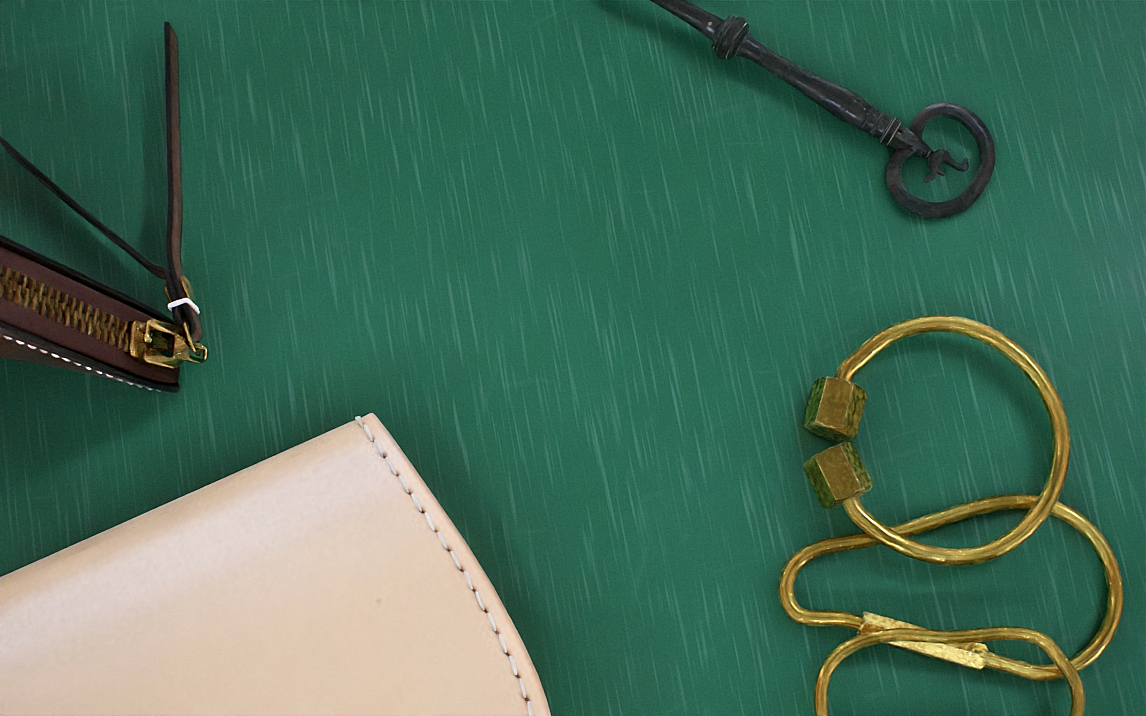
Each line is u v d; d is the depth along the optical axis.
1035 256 0.426
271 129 0.433
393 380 0.418
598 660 0.402
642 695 0.400
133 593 0.382
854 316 0.422
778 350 0.420
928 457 0.414
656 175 0.431
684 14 0.433
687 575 0.406
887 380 0.418
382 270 0.424
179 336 0.403
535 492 0.411
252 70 0.437
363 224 0.427
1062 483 0.405
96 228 0.427
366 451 0.391
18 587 0.385
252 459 0.413
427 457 0.413
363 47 0.439
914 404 0.417
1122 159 0.432
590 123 0.434
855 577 0.407
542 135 0.433
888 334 0.412
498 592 0.405
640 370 0.418
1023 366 0.412
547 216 0.428
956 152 0.432
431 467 0.412
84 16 0.440
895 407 0.417
